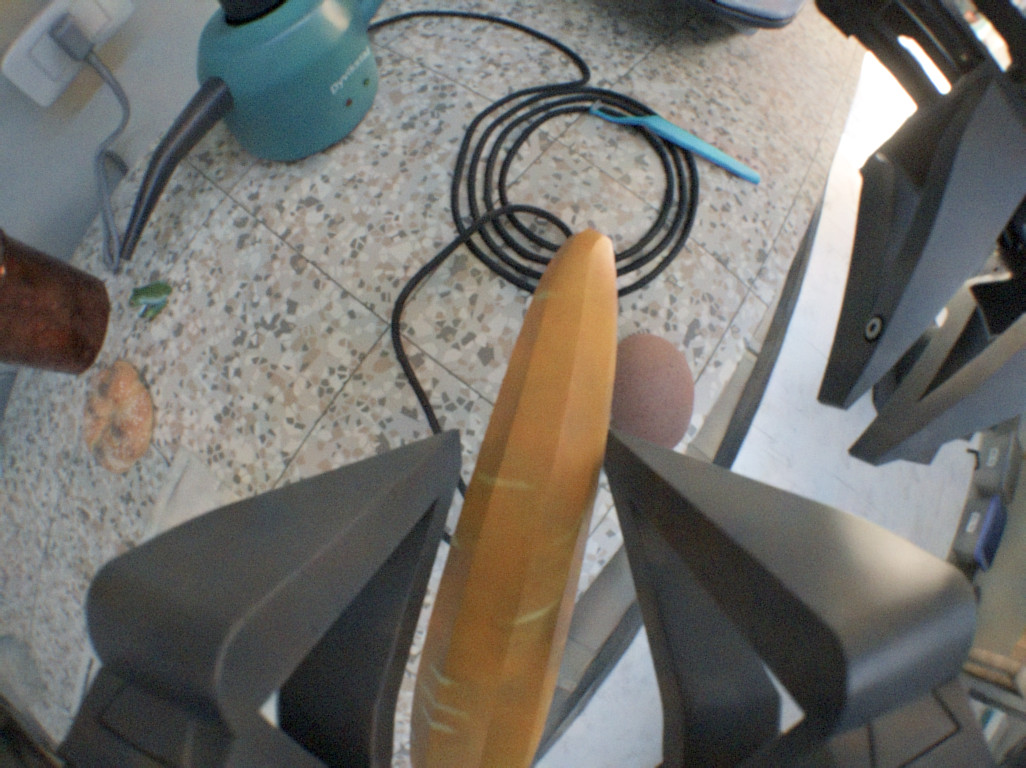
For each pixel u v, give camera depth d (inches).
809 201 13.64
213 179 11.85
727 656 2.16
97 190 11.55
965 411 2.10
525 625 2.88
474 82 12.91
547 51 13.30
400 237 12.17
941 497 15.83
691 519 2.09
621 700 13.69
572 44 13.44
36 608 9.24
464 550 3.16
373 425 11.63
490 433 3.39
